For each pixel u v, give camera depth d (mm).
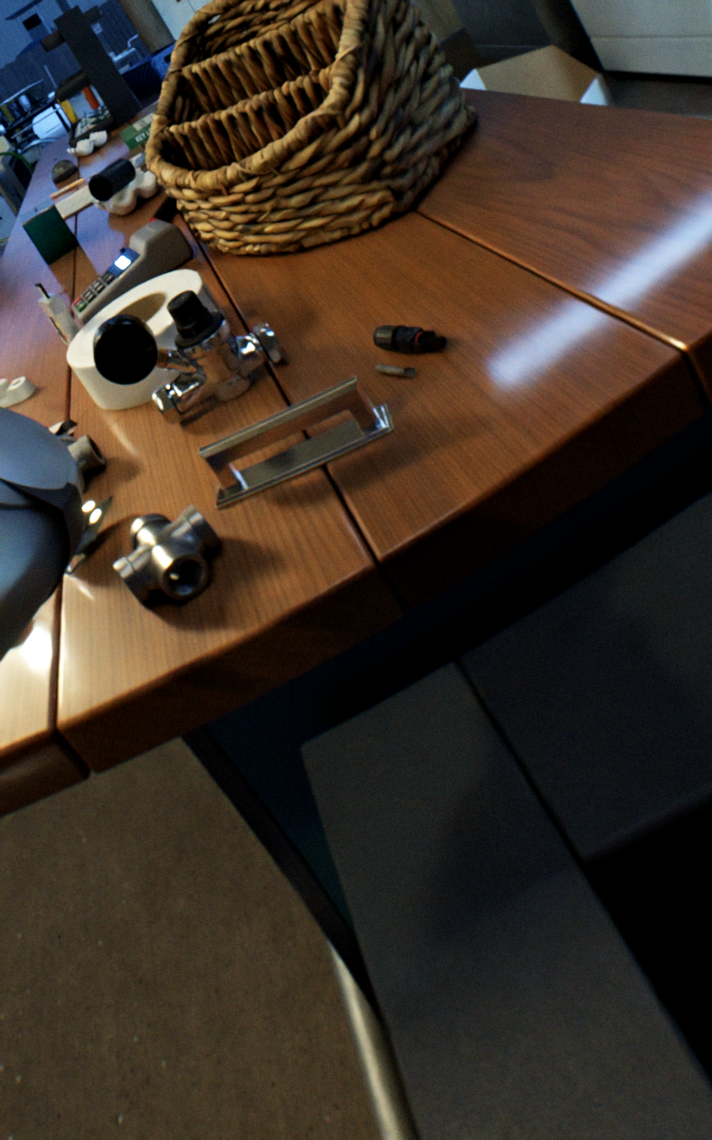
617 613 320
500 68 2846
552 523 385
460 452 393
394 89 748
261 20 986
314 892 404
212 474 488
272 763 397
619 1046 214
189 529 437
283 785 398
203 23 1066
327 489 435
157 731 365
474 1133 215
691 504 346
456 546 356
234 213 838
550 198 573
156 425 637
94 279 1156
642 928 303
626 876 249
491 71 2886
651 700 281
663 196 473
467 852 271
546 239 527
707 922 301
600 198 525
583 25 2702
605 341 393
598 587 338
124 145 2199
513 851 263
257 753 396
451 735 316
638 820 251
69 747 370
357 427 467
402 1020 241
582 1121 207
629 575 333
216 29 1052
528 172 636
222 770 400
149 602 429
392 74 741
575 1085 213
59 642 441
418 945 255
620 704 286
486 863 265
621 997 221
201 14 1053
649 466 382
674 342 358
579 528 385
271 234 810
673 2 2145
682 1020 303
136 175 1512
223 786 400
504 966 239
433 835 283
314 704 394
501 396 412
